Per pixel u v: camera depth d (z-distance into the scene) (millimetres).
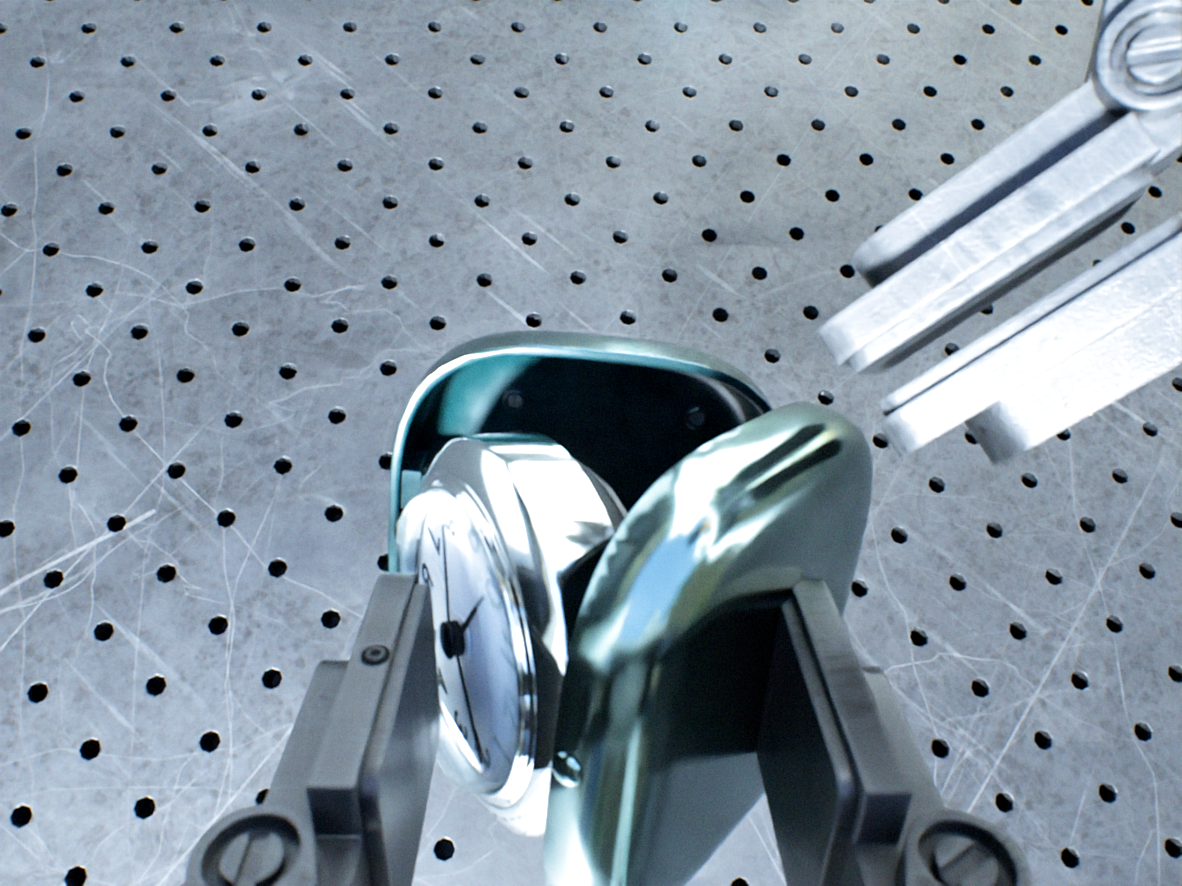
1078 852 272
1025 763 281
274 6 367
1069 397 102
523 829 121
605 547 112
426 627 122
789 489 111
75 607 277
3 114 339
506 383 162
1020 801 277
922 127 369
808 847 105
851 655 110
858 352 105
